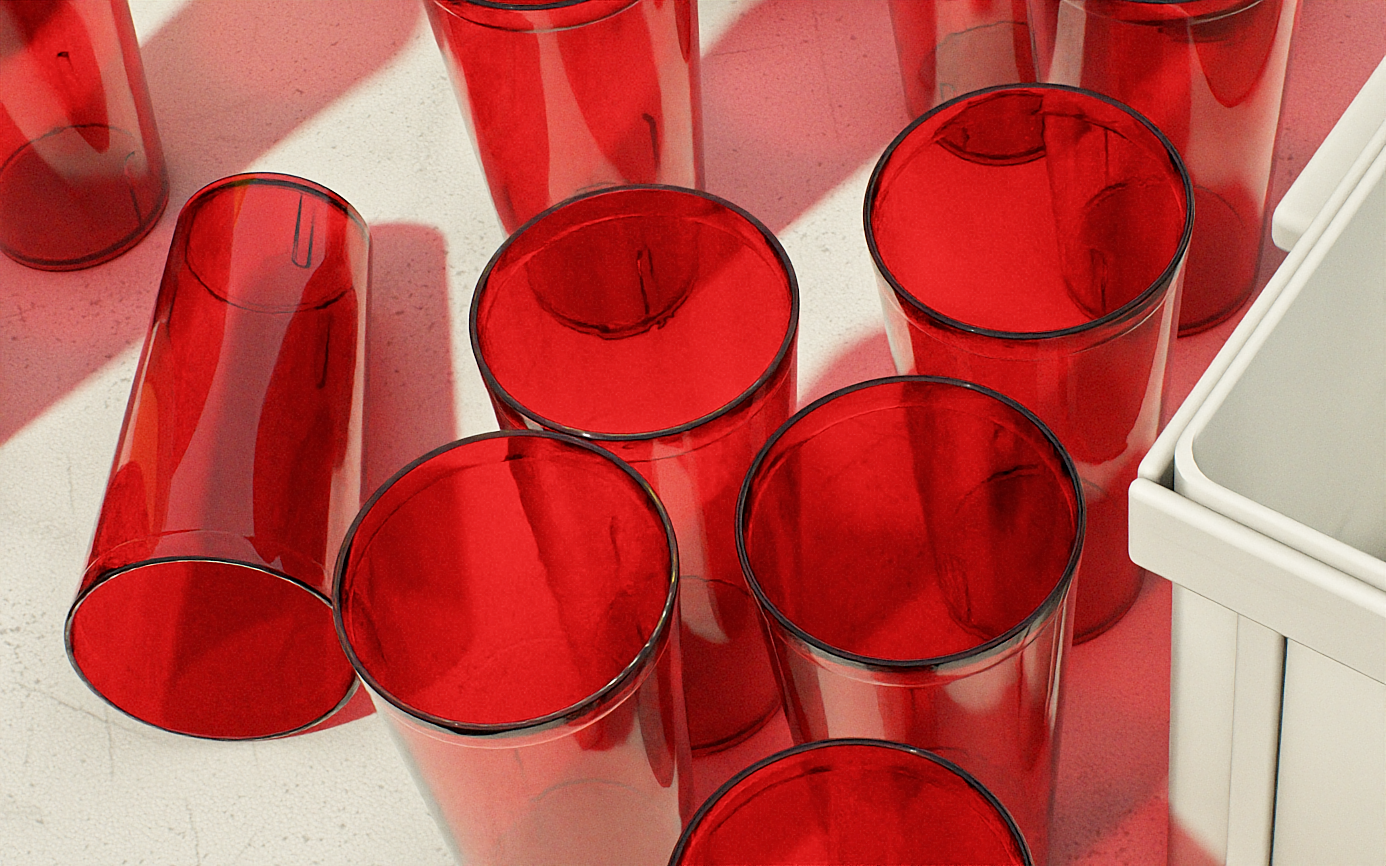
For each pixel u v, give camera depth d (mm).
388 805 995
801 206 1116
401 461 1071
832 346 1080
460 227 1126
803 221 1112
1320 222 825
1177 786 889
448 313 1105
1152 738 982
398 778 1001
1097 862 960
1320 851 866
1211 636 822
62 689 1032
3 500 1078
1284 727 832
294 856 988
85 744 1019
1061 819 969
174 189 1150
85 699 1029
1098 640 1004
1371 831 844
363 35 1184
